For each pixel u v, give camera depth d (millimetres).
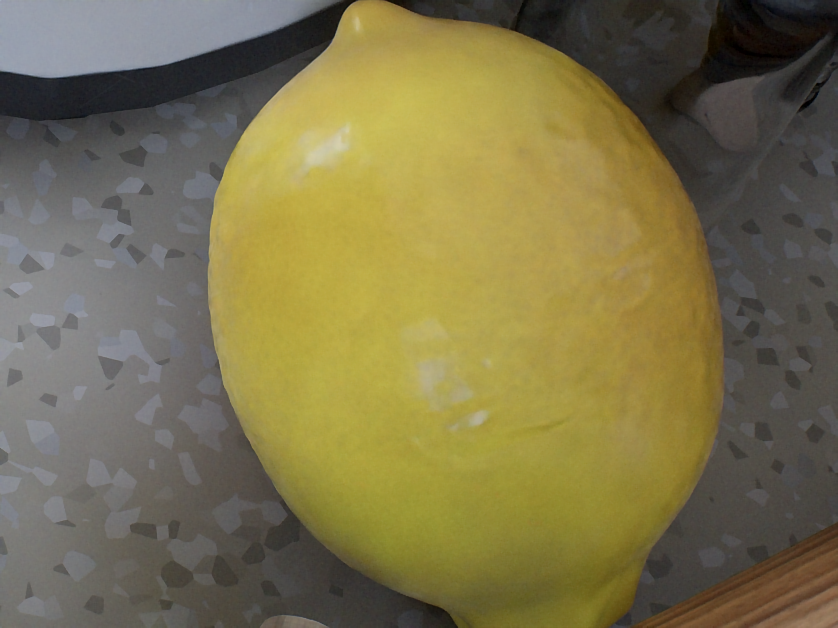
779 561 240
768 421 286
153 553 255
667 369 222
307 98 232
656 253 222
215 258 239
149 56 279
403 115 222
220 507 260
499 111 222
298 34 296
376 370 218
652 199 225
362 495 226
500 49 230
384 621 255
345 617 254
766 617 229
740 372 291
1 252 278
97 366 270
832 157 322
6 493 256
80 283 278
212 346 276
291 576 256
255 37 289
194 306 279
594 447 219
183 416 268
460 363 216
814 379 293
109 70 279
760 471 280
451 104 222
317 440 226
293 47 299
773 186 315
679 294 223
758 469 281
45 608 247
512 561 225
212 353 275
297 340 224
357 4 240
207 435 267
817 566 236
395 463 221
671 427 223
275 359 227
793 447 284
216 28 282
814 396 291
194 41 281
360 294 219
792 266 305
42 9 266
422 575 230
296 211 225
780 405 288
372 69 229
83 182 288
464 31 234
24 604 247
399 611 256
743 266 303
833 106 329
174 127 298
